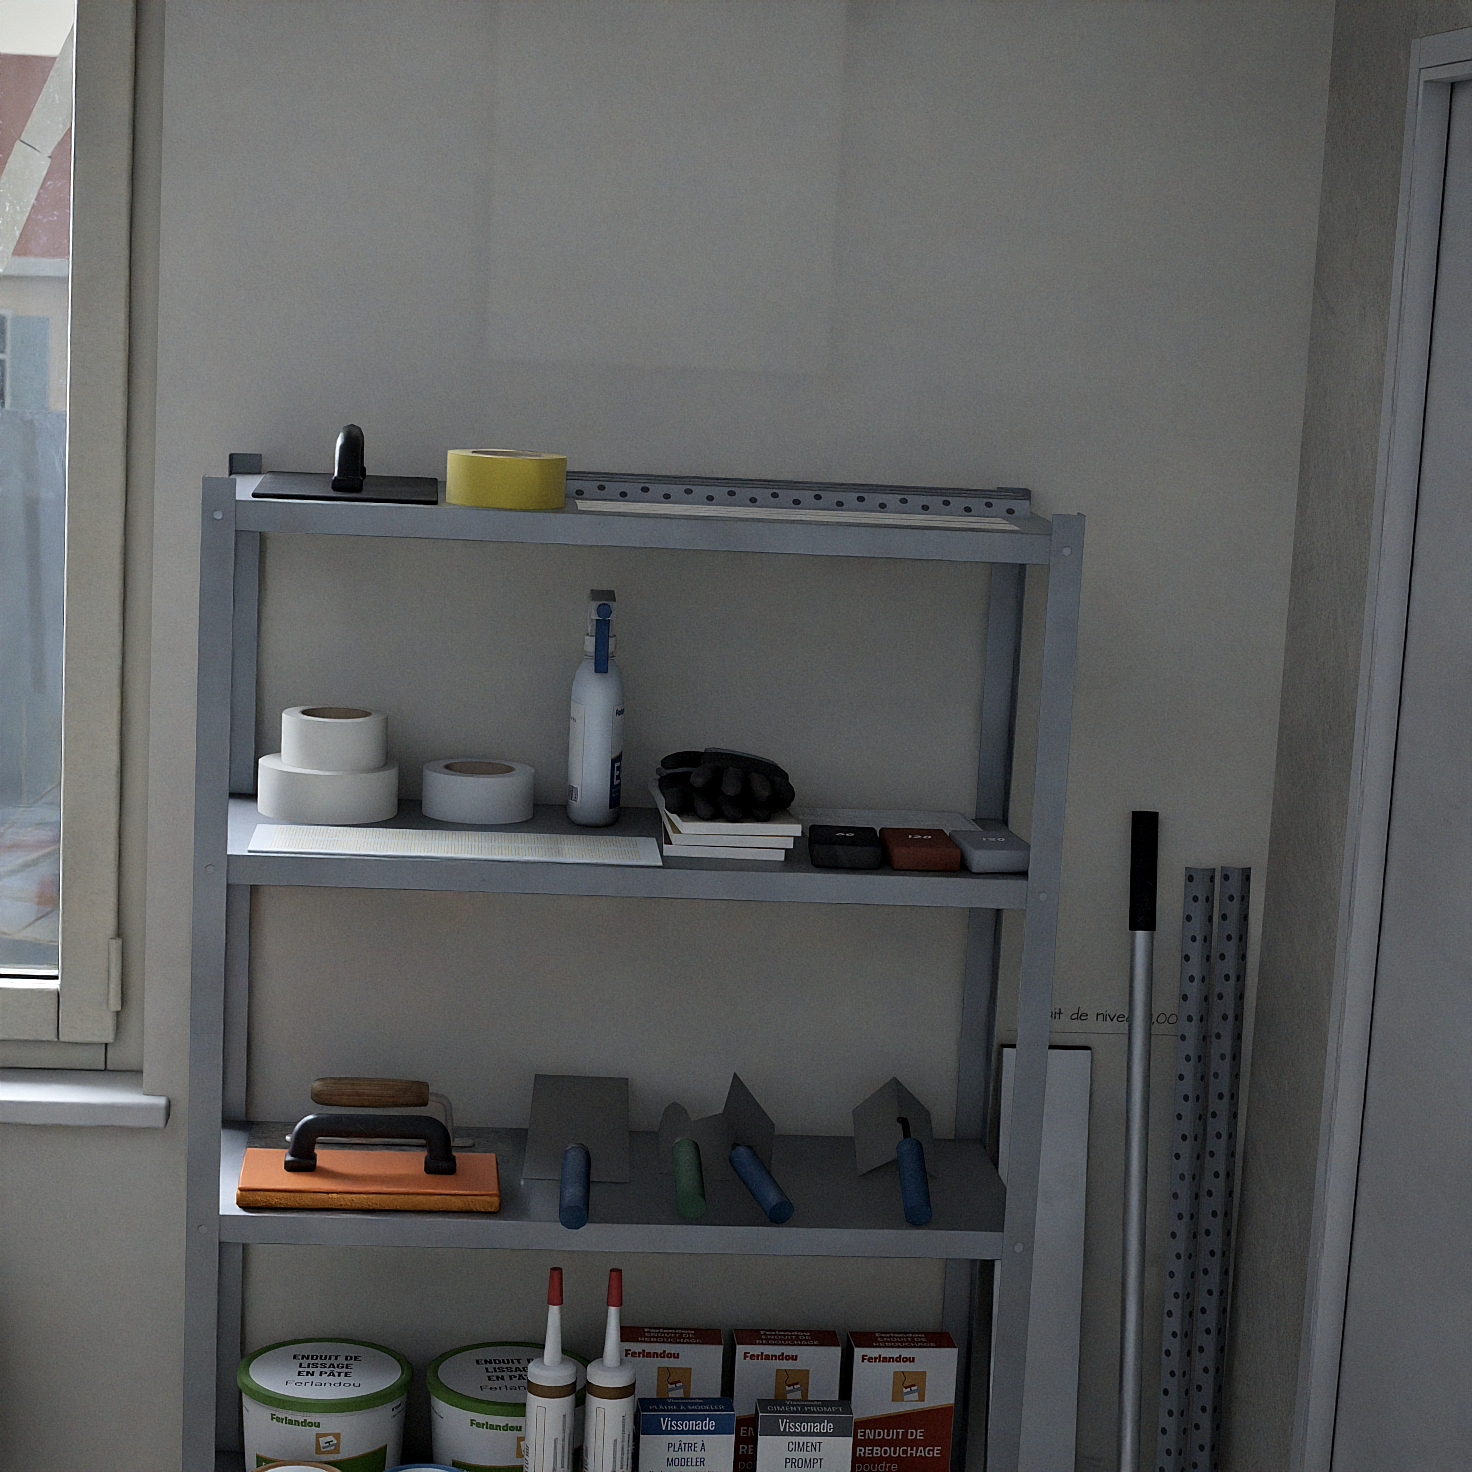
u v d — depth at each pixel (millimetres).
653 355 3117
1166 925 3266
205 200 3053
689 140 3084
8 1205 3211
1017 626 3168
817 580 3171
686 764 3013
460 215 3077
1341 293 3058
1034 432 3164
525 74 3059
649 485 2996
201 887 2832
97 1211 3220
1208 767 3240
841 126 3094
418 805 3122
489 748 3172
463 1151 3126
